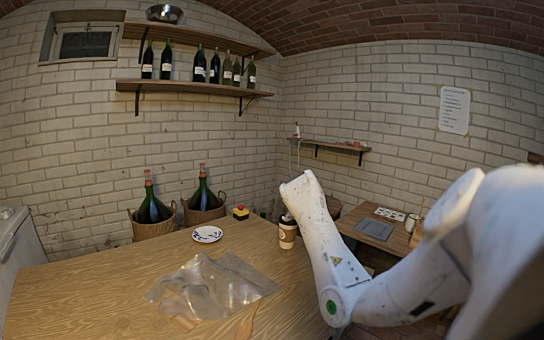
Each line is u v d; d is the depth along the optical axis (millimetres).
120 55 900
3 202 458
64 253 824
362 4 861
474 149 776
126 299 459
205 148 1505
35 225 659
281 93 1917
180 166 1394
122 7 776
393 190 1243
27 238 517
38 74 536
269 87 1798
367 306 219
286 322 479
